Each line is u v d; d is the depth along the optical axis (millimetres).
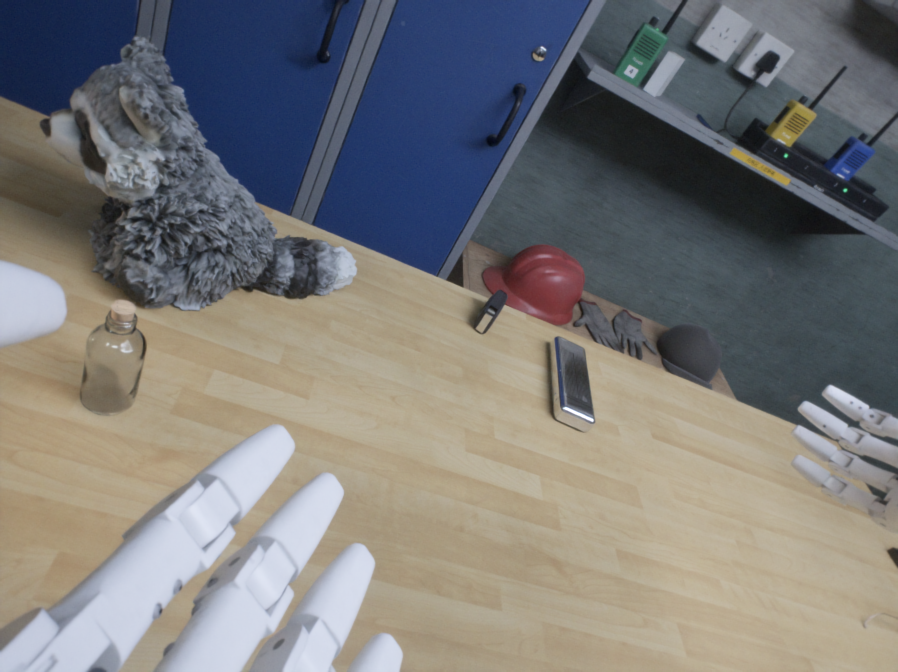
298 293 660
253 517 458
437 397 660
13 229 558
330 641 136
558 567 561
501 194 1544
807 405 450
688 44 1319
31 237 561
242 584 120
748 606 642
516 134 996
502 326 834
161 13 884
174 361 532
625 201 1554
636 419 816
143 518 117
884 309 1765
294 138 1000
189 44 911
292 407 555
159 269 545
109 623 90
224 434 501
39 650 77
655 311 1774
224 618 112
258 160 1025
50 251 559
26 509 390
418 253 1138
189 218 531
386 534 501
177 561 108
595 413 781
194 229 534
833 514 873
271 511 469
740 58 1325
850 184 1325
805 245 1632
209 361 550
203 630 108
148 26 895
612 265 1676
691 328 1602
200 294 580
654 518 679
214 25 894
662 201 1553
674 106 1309
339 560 154
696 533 694
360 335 677
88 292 545
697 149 1466
